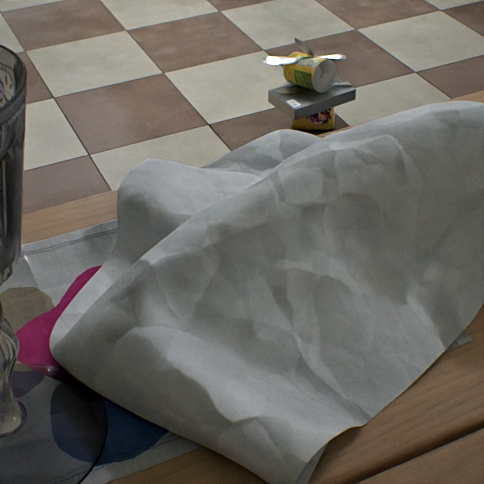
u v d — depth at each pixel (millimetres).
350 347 422
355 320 427
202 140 1998
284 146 587
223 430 367
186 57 2343
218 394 374
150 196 499
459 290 460
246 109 2112
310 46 2388
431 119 446
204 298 414
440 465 385
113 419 407
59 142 1999
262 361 413
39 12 2597
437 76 2237
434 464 386
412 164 436
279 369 414
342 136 451
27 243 516
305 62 1918
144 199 498
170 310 410
